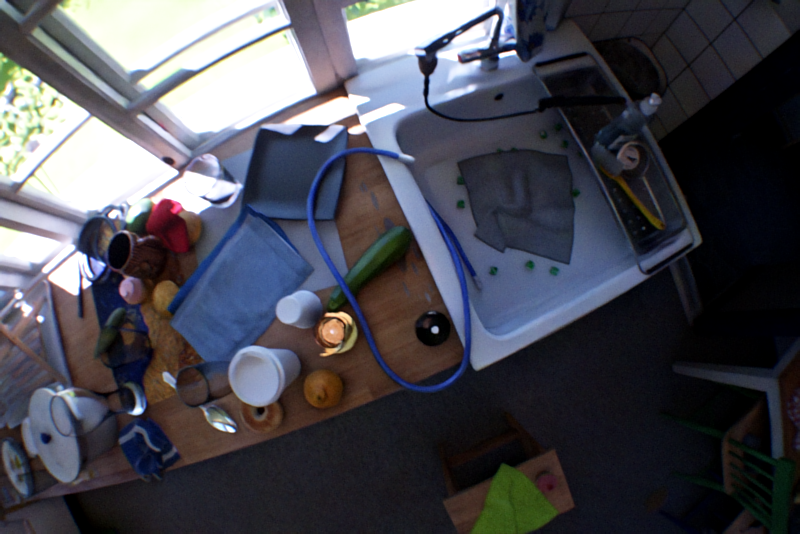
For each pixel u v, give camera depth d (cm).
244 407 61.8
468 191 82.2
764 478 130.9
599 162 68.9
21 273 72.4
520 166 84.7
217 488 141.7
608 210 83.2
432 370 64.6
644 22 83.7
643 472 137.5
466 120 69.9
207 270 65.8
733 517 129.4
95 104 40.6
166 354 65.8
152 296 67.2
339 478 141.9
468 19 48.2
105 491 141.0
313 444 143.8
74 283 68.3
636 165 69.6
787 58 48.8
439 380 145.7
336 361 65.2
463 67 69.5
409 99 68.8
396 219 67.7
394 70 69.7
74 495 139.7
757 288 122.5
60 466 46.3
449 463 123.3
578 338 146.0
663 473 136.8
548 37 70.3
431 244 65.5
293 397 64.6
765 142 154.9
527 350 146.1
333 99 70.9
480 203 83.6
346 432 144.1
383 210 67.9
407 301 66.0
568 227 83.0
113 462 63.2
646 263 64.3
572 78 69.7
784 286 102.8
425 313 57.6
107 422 60.5
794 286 95.5
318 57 59.9
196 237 66.4
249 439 63.8
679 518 132.7
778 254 146.7
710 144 98.3
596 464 139.3
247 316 65.0
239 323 65.0
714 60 77.7
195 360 65.6
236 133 71.1
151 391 65.0
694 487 134.5
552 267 81.3
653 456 138.2
